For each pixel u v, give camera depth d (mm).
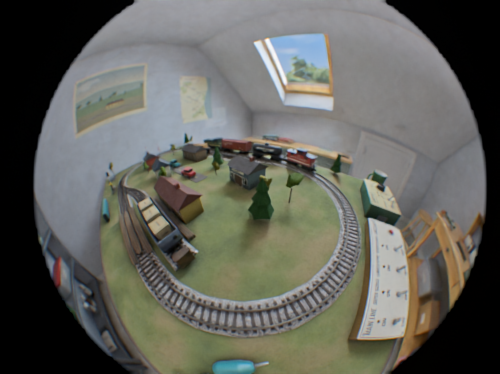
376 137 1202
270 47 819
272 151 676
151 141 919
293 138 1921
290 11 276
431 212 695
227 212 380
